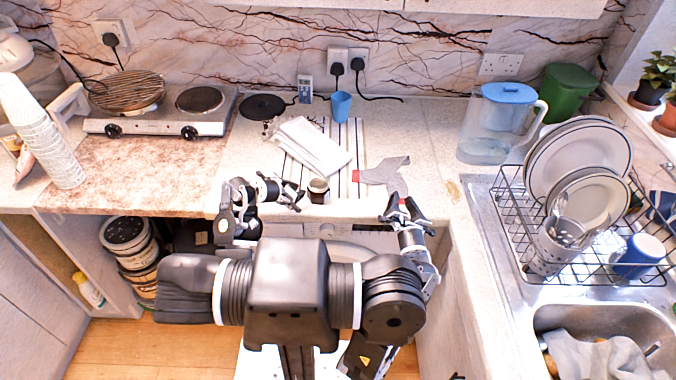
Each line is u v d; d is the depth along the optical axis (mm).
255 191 821
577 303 846
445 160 1183
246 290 512
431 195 1071
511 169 1162
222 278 518
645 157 1097
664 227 965
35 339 1288
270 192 849
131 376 1526
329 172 1087
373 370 602
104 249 1323
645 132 1084
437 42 1285
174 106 1252
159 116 1209
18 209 1003
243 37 1279
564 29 1244
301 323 494
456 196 1070
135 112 1201
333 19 1232
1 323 1148
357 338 597
